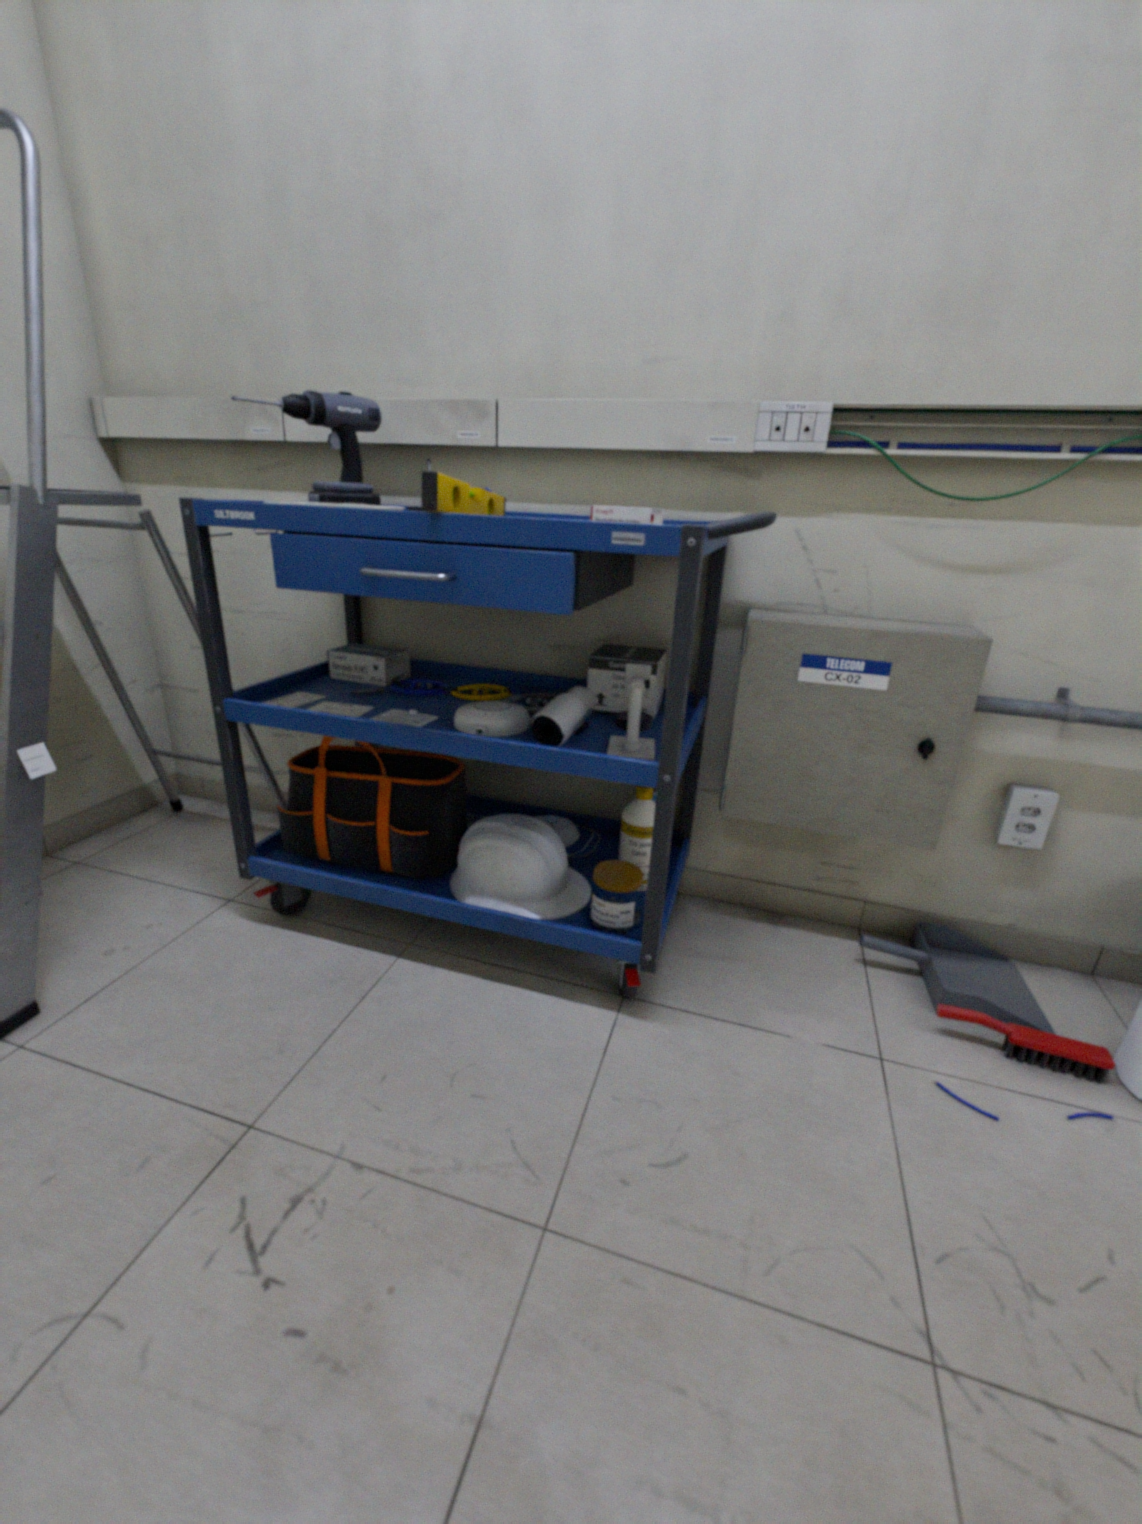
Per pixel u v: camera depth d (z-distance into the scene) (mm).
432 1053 1092
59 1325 719
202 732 1864
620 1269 796
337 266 1333
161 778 1788
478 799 1637
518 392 1313
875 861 1420
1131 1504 624
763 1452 647
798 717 1229
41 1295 745
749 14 1027
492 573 966
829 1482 629
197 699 1828
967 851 1357
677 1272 796
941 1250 834
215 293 1426
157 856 1631
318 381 1425
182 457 1586
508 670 1500
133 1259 783
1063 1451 658
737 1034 1162
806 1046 1143
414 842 1252
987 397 1099
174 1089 1006
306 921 1412
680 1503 612
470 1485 617
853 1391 695
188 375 1509
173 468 1603
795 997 1257
